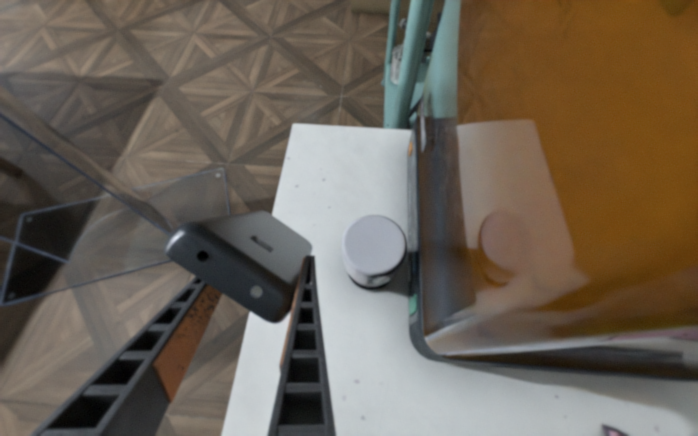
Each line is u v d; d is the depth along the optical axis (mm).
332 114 1497
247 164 1353
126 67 1661
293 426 64
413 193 375
